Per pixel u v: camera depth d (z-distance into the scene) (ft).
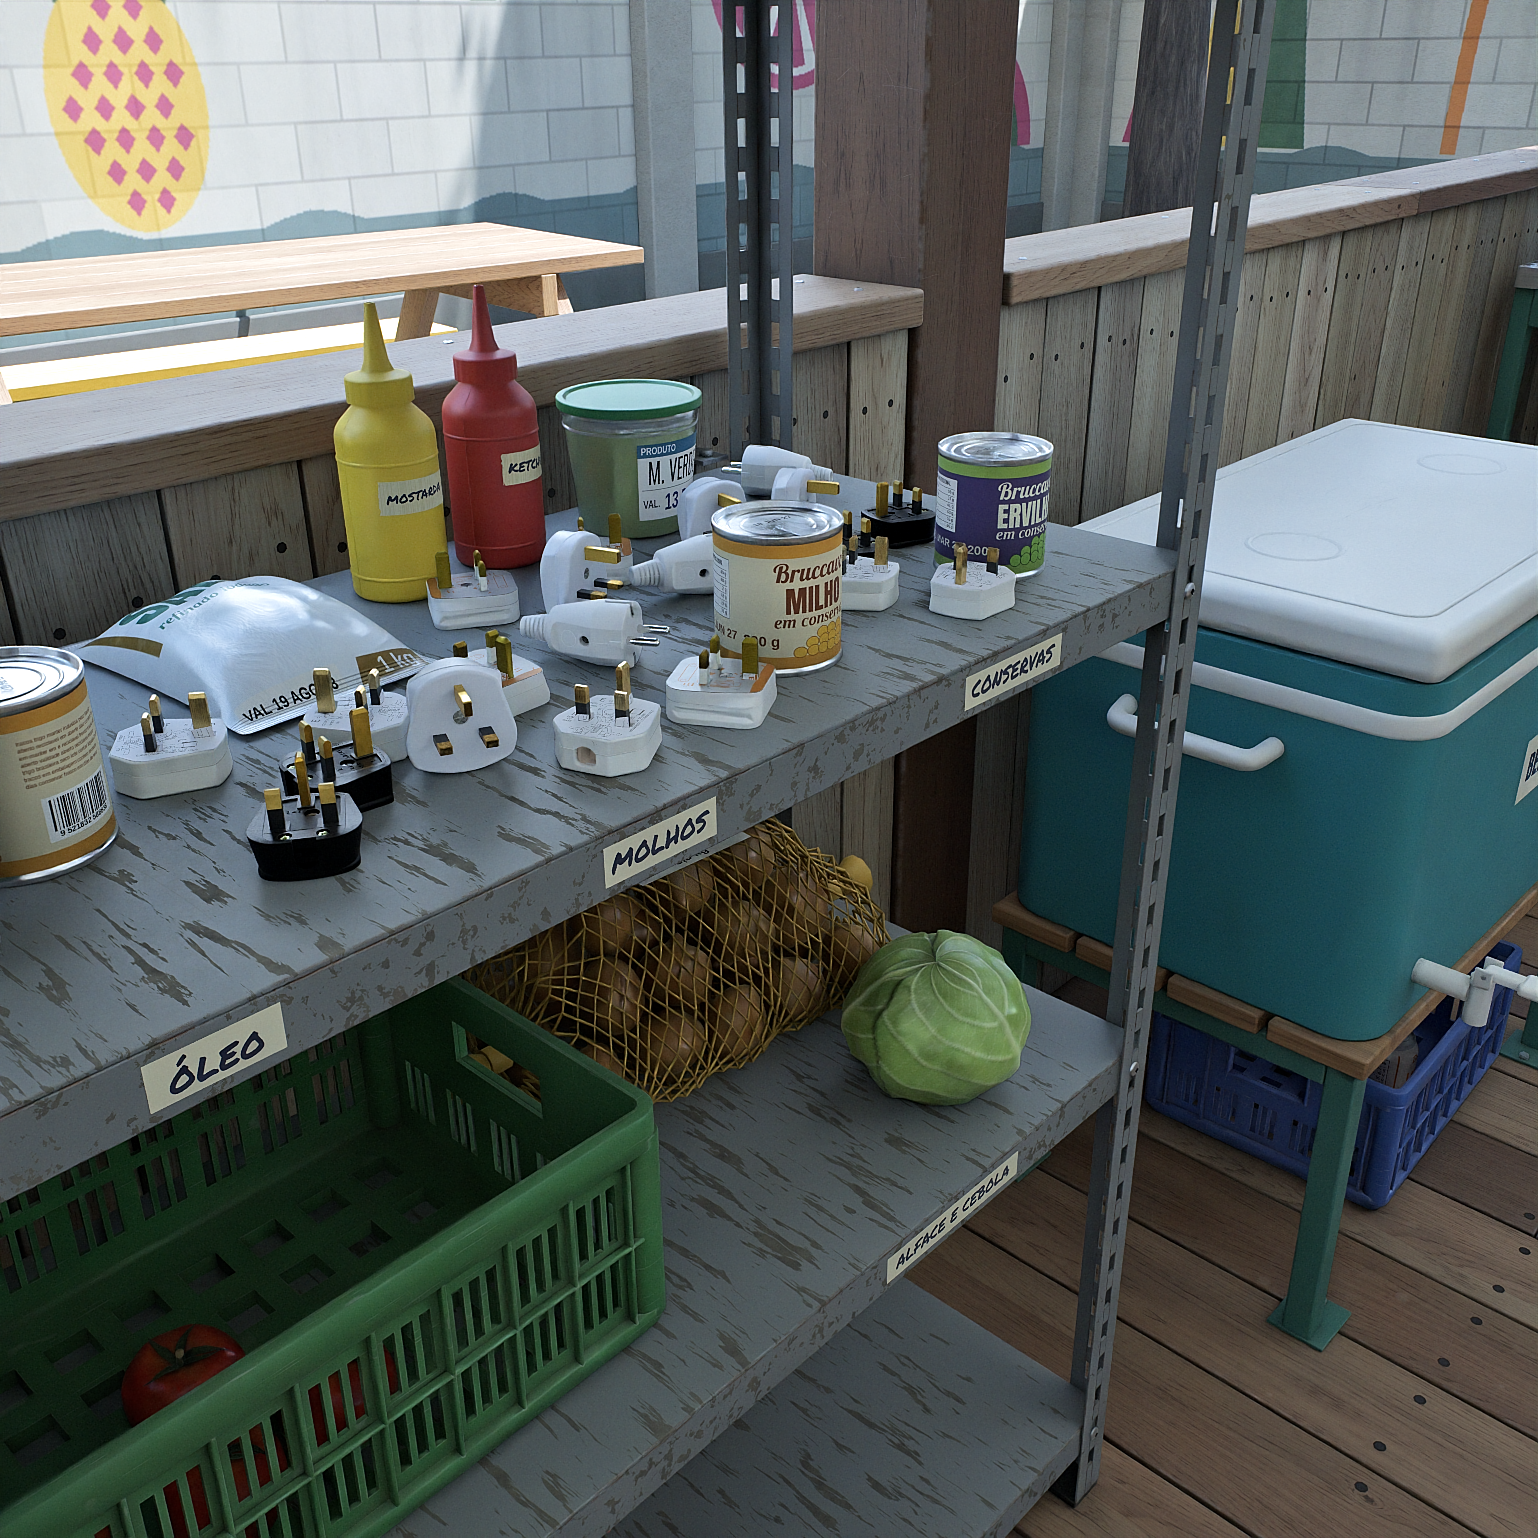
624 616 2.828
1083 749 5.078
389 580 3.201
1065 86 29.455
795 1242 3.372
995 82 4.836
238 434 3.301
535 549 3.445
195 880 2.191
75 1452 2.859
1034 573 3.351
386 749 2.514
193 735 2.463
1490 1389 5.070
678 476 3.594
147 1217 3.301
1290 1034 4.842
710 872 3.939
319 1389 2.521
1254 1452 4.847
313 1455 2.544
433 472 3.178
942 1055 3.605
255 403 3.430
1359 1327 5.304
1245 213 3.154
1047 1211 5.818
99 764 2.246
